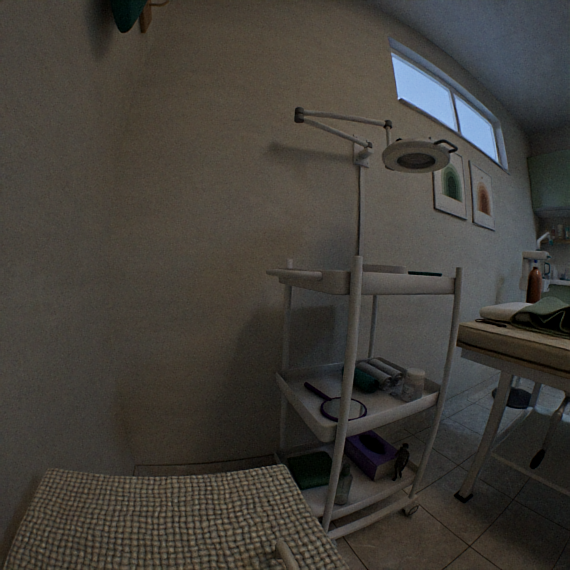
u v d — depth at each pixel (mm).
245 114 809
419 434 1164
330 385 781
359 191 999
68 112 304
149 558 130
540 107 1342
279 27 804
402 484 628
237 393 886
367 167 1005
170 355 791
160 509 197
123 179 685
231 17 722
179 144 740
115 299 712
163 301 773
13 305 235
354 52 950
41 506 126
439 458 940
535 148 1811
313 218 939
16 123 172
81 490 180
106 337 676
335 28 901
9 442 166
